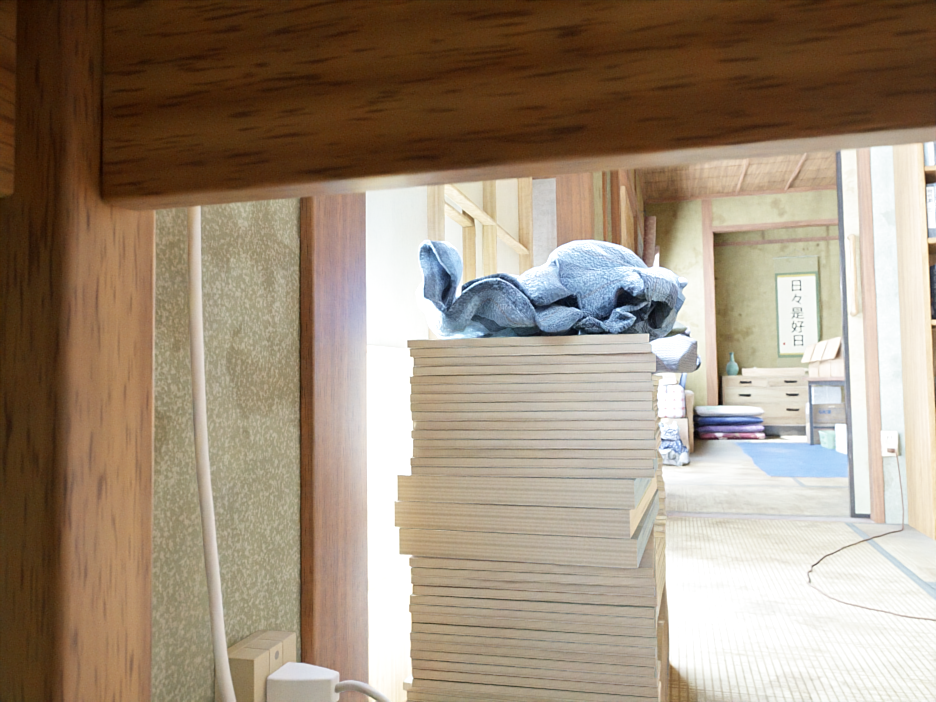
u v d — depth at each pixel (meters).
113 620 0.257
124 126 0.254
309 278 0.557
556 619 0.624
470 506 0.650
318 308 0.562
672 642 1.560
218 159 0.244
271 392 0.516
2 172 0.242
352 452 0.614
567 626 0.624
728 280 8.002
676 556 2.323
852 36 0.196
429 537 0.659
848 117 0.195
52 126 0.246
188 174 0.246
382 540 0.811
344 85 0.233
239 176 0.241
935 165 2.552
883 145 0.206
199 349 0.331
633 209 5.535
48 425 0.241
